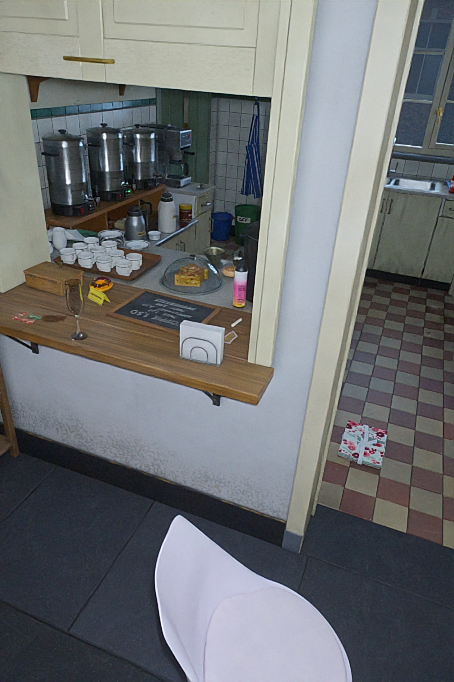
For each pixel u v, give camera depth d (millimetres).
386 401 3094
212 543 1360
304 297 1558
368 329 3924
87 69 1440
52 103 2951
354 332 3867
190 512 2244
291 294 1570
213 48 1288
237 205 5469
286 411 1792
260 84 1285
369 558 2104
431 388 3249
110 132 3107
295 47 1207
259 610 1416
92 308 1977
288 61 1227
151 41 1340
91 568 1992
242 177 5428
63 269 2115
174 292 2196
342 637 1812
